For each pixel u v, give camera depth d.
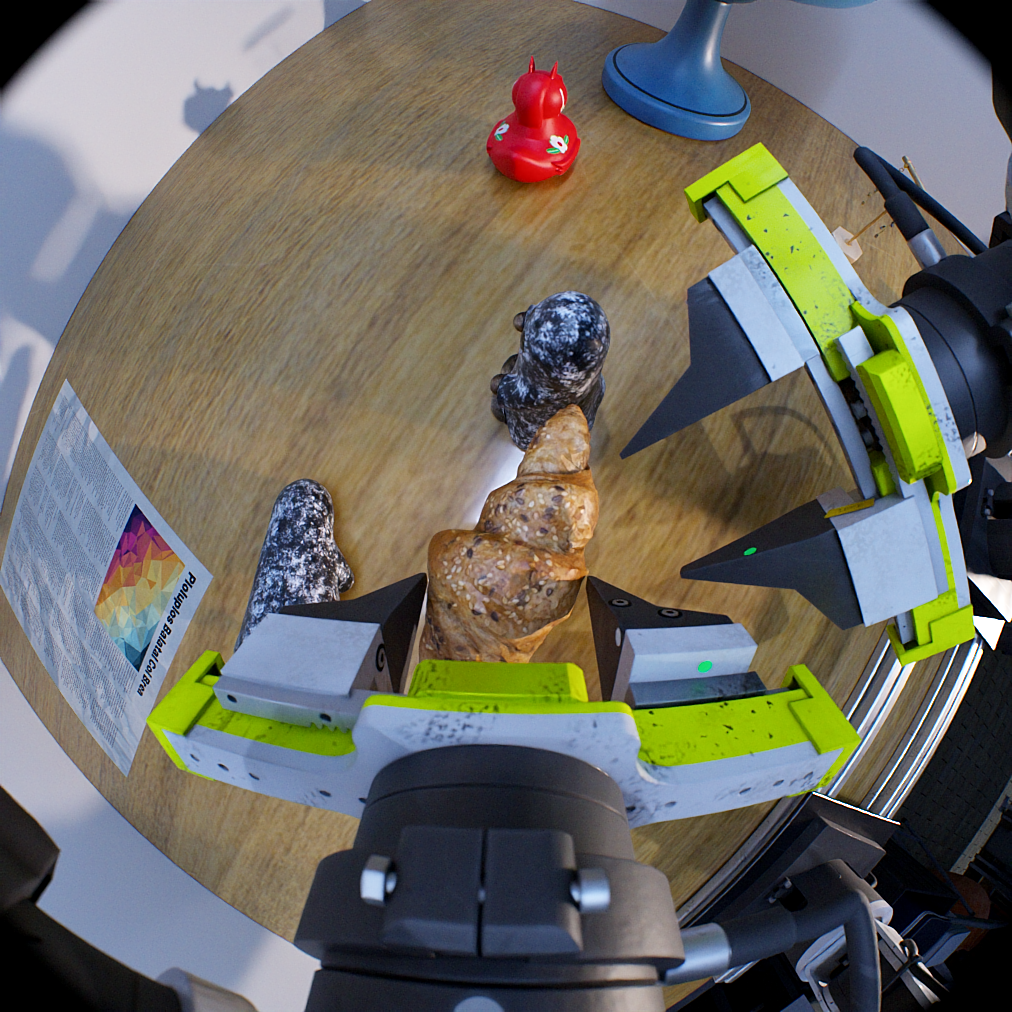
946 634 0.089
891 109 0.197
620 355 0.265
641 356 0.265
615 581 0.261
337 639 0.100
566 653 0.261
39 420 0.270
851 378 0.100
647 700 0.094
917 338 0.066
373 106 0.273
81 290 0.268
